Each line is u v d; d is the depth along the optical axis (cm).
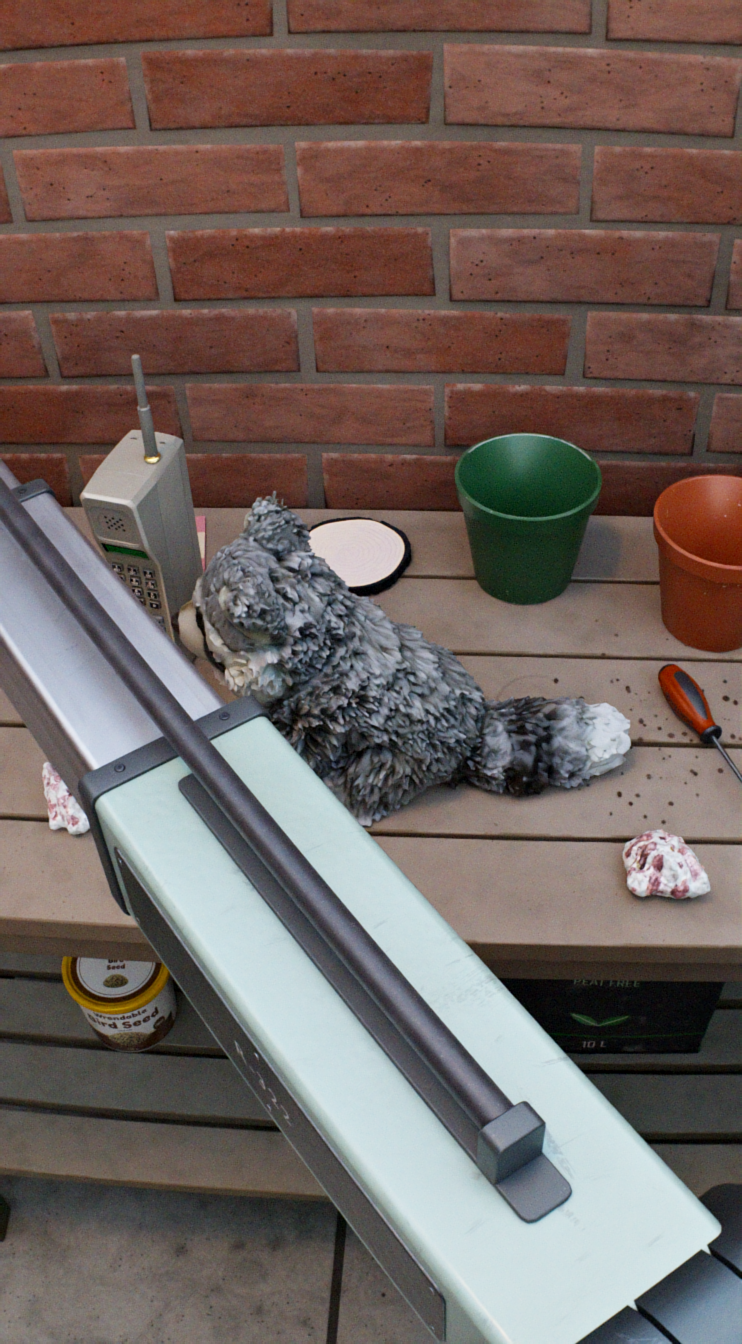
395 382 111.6
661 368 108.4
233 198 99.8
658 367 108.4
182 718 58.3
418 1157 46.2
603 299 104.1
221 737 61.3
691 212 98.0
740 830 92.9
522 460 110.6
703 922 87.6
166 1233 146.4
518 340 107.7
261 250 102.9
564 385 110.7
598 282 103.0
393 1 87.6
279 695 87.9
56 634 68.0
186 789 58.8
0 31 90.0
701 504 106.1
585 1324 41.4
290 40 90.4
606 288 103.3
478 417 113.3
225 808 55.1
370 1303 140.2
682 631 105.3
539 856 91.9
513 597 109.3
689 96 91.1
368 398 112.8
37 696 65.3
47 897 90.3
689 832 93.0
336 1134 47.2
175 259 103.7
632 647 106.2
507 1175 45.1
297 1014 50.7
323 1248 145.0
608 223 99.5
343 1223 147.3
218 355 110.3
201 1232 146.5
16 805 96.2
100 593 70.2
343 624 87.2
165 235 102.6
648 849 88.1
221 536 117.3
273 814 58.0
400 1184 45.5
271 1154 131.3
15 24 89.6
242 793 55.1
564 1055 49.2
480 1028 50.0
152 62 91.7
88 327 108.8
